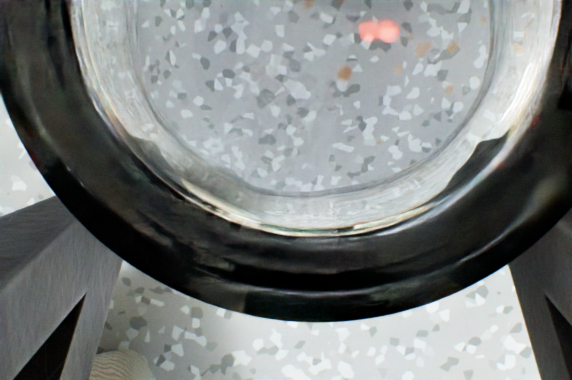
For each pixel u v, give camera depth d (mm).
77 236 126
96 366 231
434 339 258
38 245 116
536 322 134
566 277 122
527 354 258
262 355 258
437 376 258
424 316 257
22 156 256
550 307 129
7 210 257
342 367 258
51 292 118
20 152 256
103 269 138
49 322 118
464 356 258
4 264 110
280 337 258
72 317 129
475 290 257
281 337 258
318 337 258
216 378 259
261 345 258
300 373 259
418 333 258
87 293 132
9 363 107
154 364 259
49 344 127
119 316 258
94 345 136
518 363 258
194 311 258
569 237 120
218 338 258
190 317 258
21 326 110
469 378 258
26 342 112
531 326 136
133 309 258
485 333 258
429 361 258
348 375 259
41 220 124
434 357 258
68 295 124
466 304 257
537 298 133
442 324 257
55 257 119
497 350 258
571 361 124
